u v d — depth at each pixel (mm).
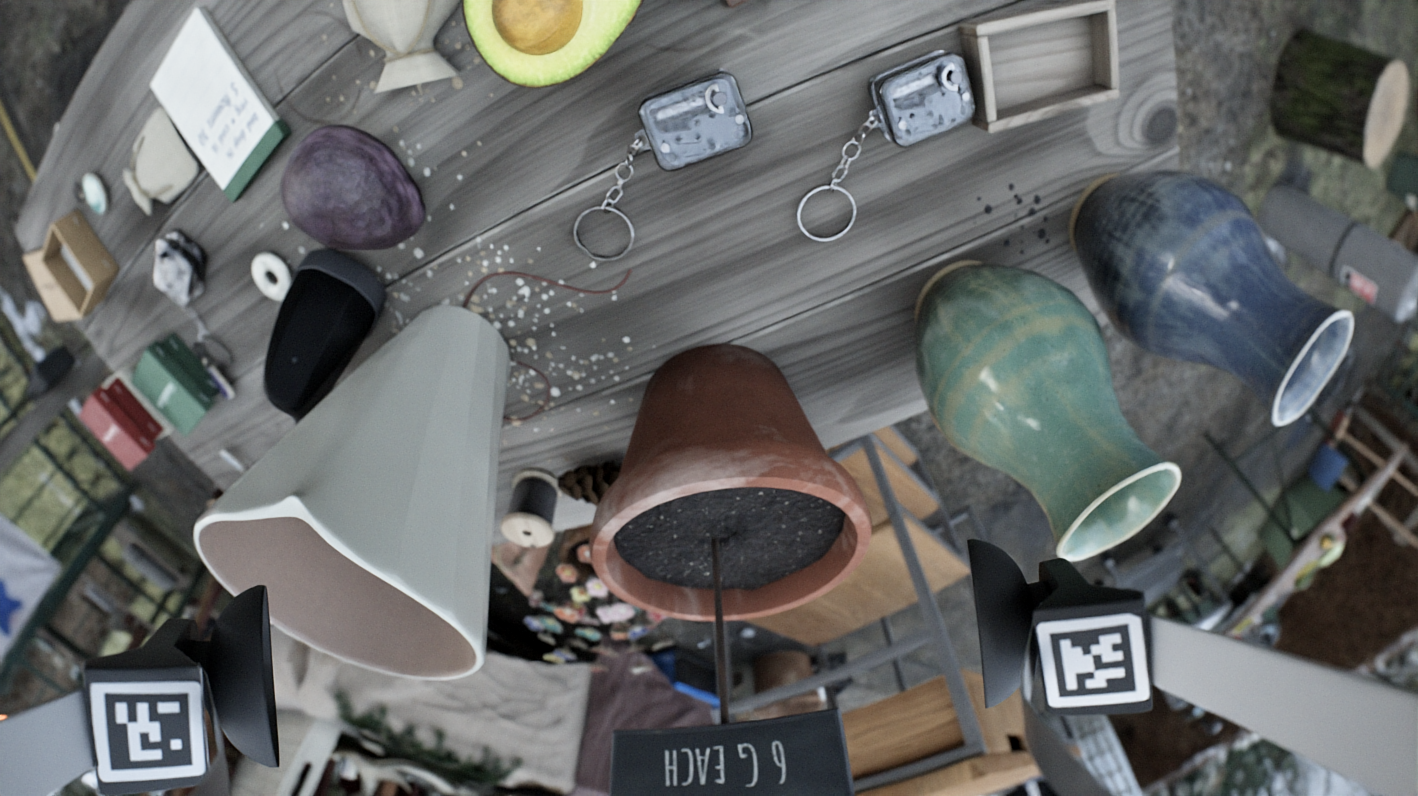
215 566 150
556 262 301
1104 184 275
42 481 1727
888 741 621
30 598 823
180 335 314
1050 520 185
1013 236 308
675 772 159
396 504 165
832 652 2358
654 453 246
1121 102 264
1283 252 1258
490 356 294
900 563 1020
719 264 307
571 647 2173
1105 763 3829
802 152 276
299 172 212
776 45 248
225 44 214
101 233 263
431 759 855
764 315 326
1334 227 882
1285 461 2132
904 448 1422
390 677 866
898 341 343
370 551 141
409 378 229
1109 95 240
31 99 756
